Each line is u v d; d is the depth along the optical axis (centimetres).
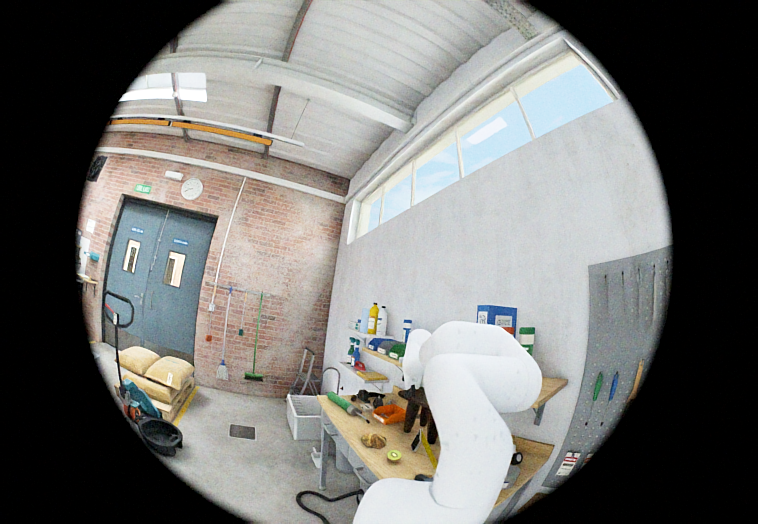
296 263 332.2
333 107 238.9
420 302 157.7
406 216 200.1
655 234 34.2
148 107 167.6
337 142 304.5
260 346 284.7
